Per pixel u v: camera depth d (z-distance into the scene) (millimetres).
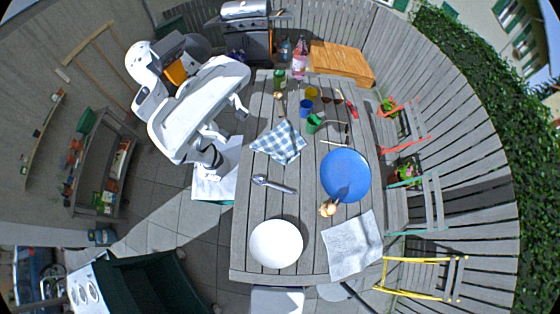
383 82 1718
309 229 589
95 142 927
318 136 756
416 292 538
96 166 957
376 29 1533
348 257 517
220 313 818
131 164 1464
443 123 772
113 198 1016
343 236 568
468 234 378
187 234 1194
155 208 1268
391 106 1420
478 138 405
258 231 563
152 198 1309
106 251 323
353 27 1779
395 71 1389
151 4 968
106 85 926
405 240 1127
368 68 1824
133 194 1306
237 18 1268
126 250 998
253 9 1169
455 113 615
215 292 971
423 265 625
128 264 434
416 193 1110
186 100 188
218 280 1031
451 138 690
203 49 248
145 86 149
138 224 1168
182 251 1059
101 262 241
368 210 611
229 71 214
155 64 118
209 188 817
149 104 165
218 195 803
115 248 965
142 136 1483
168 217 1244
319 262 530
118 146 1255
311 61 1961
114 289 211
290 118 797
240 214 613
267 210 621
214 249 1157
